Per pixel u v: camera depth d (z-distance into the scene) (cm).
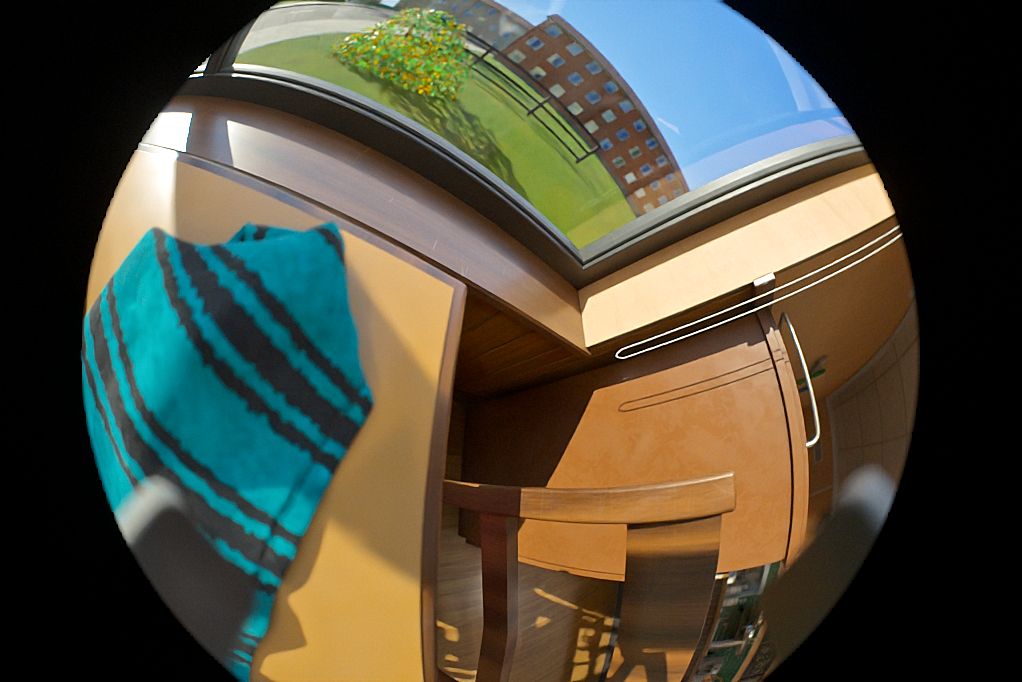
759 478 27.5
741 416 34.9
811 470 139.8
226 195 6.2
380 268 12.5
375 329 11.5
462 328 54.5
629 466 50.0
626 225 52.5
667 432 46.4
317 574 5.8
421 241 33.7
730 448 34.7
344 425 8.9
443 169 37.1
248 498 5.1
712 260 39.2
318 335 8.1
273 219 8.4
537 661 71.0
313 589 5.3
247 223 6.7
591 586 119.6
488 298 41.5
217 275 5.0
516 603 18.9
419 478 10.7
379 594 7.1
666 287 46.7
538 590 93.7
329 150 25.4
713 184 35.4
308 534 6.5
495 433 86.0
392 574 7.9
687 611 8.7
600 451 56.8
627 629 11.0
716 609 67.9
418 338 13.1
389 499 9.4
